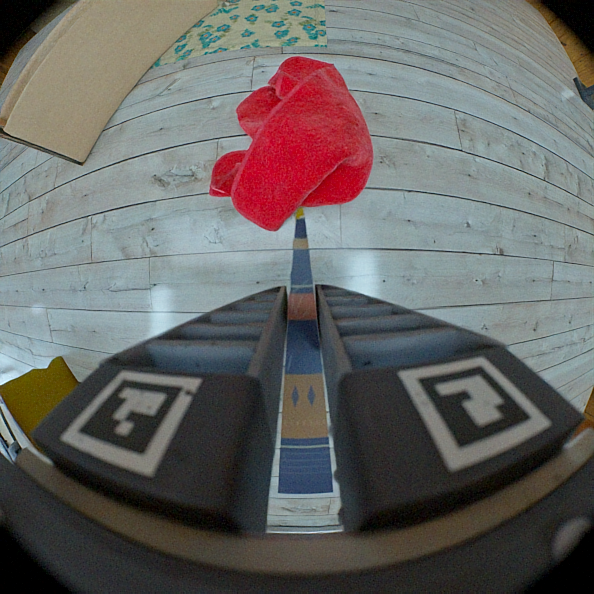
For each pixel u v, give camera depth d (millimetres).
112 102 144
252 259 182
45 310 192
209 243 181
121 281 186
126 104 158
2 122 55
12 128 63
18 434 248
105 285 186
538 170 162
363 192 174
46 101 78
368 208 176
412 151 167
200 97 160
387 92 158
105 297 188
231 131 166
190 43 146
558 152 155
